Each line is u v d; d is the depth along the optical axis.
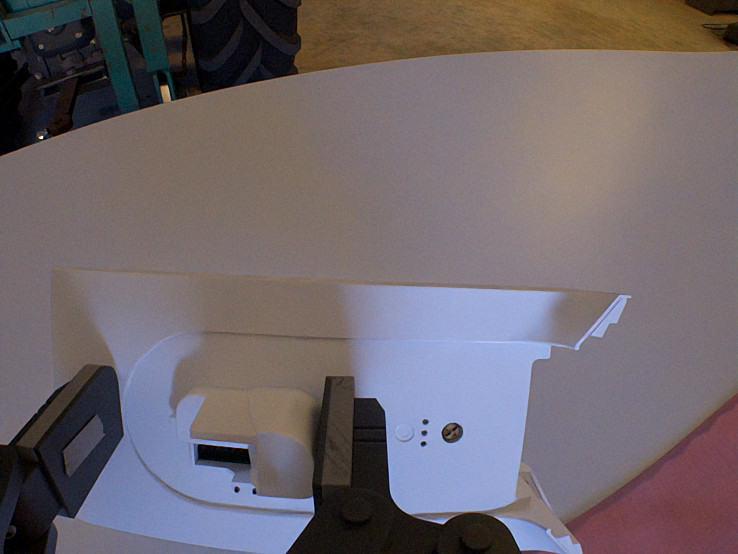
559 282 0.241
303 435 0.087
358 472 0.082
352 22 2.692
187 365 0.114
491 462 0.117
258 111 0.338
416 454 0.116
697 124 0.376
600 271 0.247
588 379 0.204
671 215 0.283
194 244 0.251
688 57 0.503
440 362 0.116
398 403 0.116
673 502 0.162
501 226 0.267
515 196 0.284
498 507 0.117
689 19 3.733
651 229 0.272
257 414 0.092
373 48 2.432
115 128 0.327
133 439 0.114
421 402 0.116
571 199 0.286
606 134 0.342
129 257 0.244
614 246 0.260
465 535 0.060
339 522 0.065
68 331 0.112
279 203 0.273
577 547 0.106
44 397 0.187
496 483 0.117
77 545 0.147
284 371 0.115
